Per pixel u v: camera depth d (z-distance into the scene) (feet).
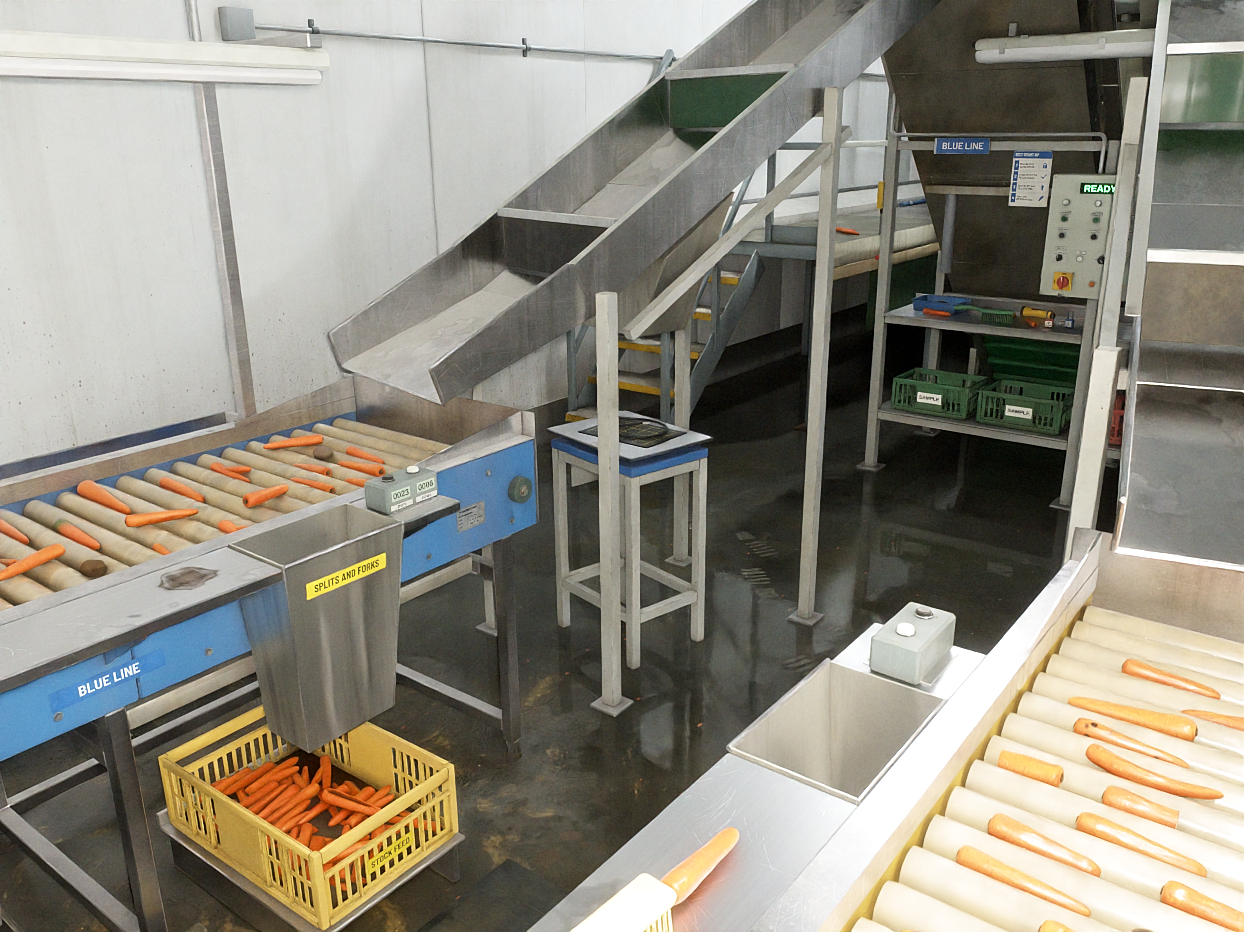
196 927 6.954
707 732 10.119
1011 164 15.640
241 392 9.481
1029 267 17.477
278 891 7.350
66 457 9.024
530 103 17.390
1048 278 14.772
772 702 10.634
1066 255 14.539
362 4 14.387
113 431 12.692
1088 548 6.323
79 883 7.582
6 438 11.710
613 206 11.006
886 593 13.083
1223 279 6.616
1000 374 21.369
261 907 7.511
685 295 10.404
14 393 11.687
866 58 10.899
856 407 21.717
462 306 10.543
